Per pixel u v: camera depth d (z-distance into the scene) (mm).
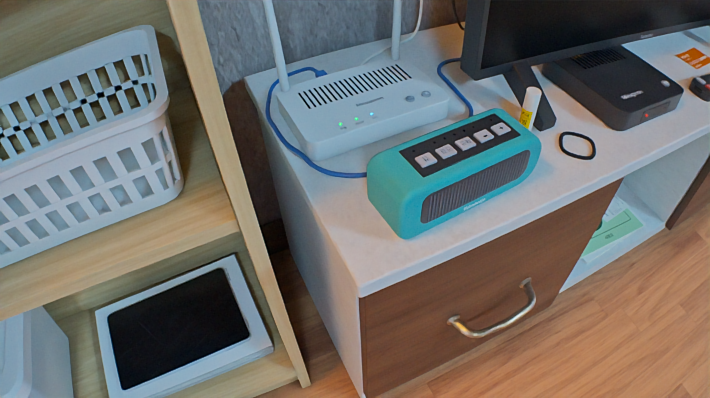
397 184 385
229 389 697
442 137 418
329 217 451
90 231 419
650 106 505
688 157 765
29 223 433
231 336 727
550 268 634
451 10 728
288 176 621
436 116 534
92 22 471
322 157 500
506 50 498
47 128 535
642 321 810
